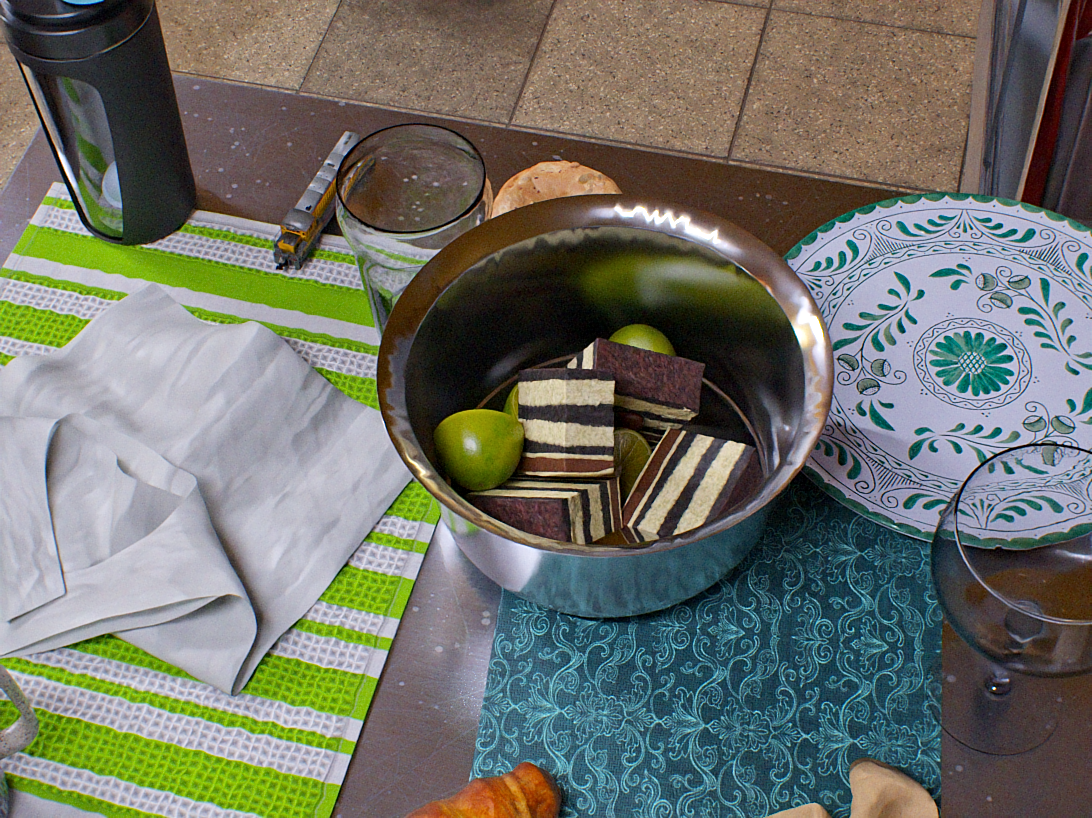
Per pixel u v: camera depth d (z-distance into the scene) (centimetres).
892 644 106.1
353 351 120.1
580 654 106.5
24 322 122.5
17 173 131.0
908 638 106.3
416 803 101.6
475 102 255.2
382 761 103.2
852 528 110.8
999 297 119.5
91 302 123.4
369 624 108.1
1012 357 116.6
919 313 118.9
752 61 258.0
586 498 104.4
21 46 111.5
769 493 97.2
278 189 129.2
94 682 106.5
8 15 110.8
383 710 105.0
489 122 253.0
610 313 115.2
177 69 261.3
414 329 105.5
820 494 112.4
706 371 115.2
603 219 109.8
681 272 111.1
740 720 103.6
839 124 250.3
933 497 110.3
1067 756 101.9
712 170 128.8
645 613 105.3
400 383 103.2
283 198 128.6
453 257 107.9
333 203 126.2
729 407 114.3
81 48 110.8
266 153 131.3
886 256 121.7
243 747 103.7
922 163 245.5
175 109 120.9
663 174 128.7
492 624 108.1
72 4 109.9
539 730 103.7
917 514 109.5
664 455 109.8
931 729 102.9
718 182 128.1
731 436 113.9
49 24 109.8
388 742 103.9
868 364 116.5
